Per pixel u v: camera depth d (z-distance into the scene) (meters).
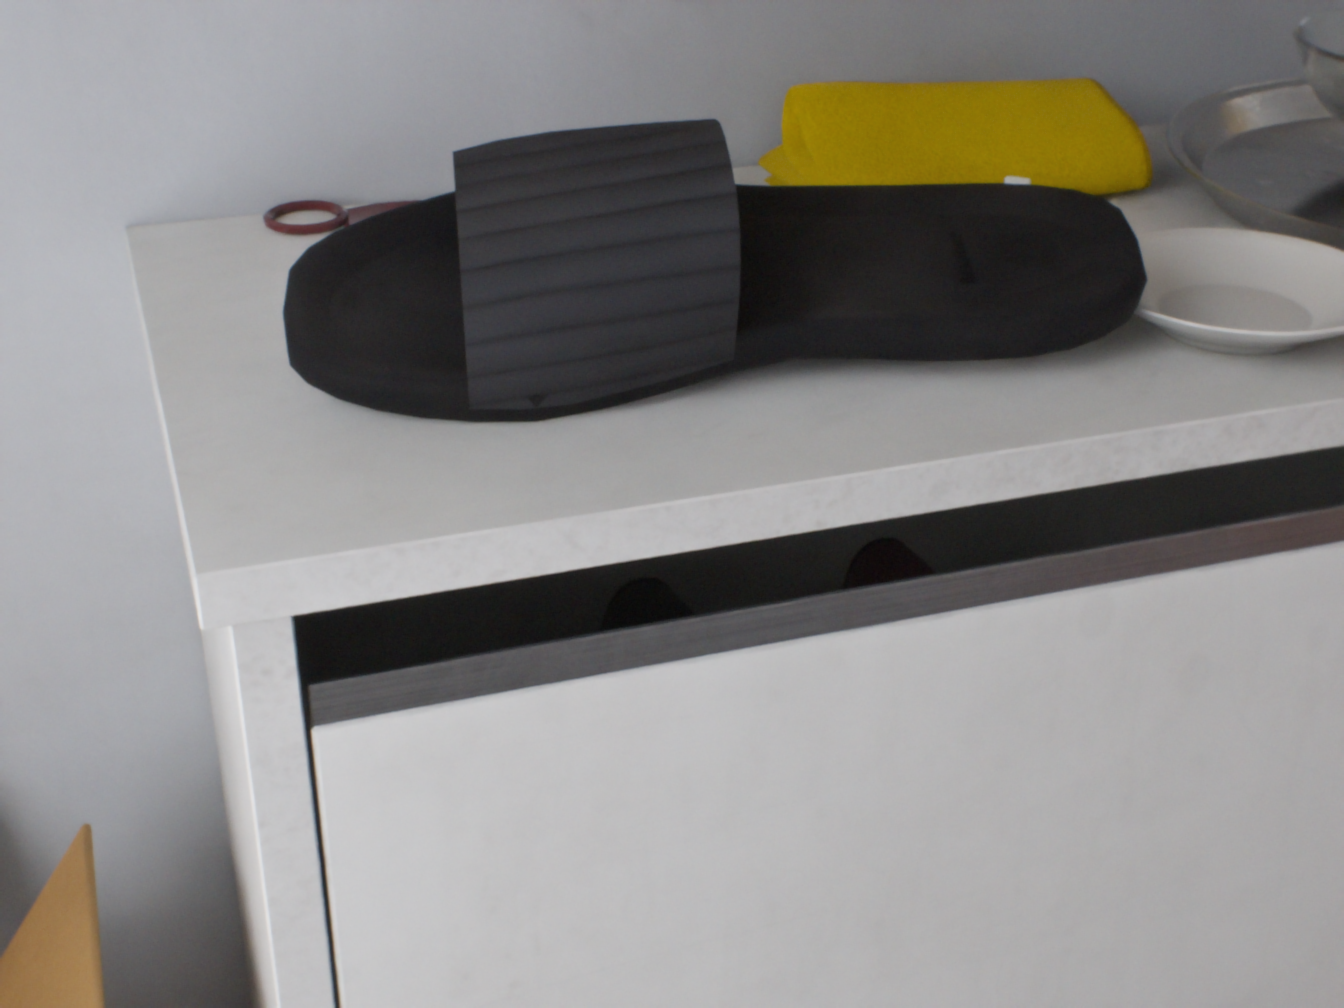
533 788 0.568
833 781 0.608
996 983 0.682
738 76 0.793
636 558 0.530
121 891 0.883
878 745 0.608
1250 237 0.677
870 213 0.620
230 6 0.711
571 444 0.559
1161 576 0.615
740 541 0.540
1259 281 0.665
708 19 0.777
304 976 0.572
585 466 0.546
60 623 0.808
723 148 0.567
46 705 0.824
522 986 0.605
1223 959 0.719
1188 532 0.610
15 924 0.872
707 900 0.615
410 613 0.849
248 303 0.662
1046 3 0.826
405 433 0.565
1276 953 0.728
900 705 0.603
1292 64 0.884
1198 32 0.859
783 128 0.765
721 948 0.627
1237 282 0.667
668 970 0.624
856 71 0.810
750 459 0.551
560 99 0.771
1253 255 0.673
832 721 0.596
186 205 0.741
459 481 0.537
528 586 0.863
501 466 0.545
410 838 0.562
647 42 0.772
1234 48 0.869
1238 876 0.699
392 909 0.572
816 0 0.789
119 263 0.743
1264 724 0.664
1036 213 0.620
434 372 0.562
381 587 0.507
